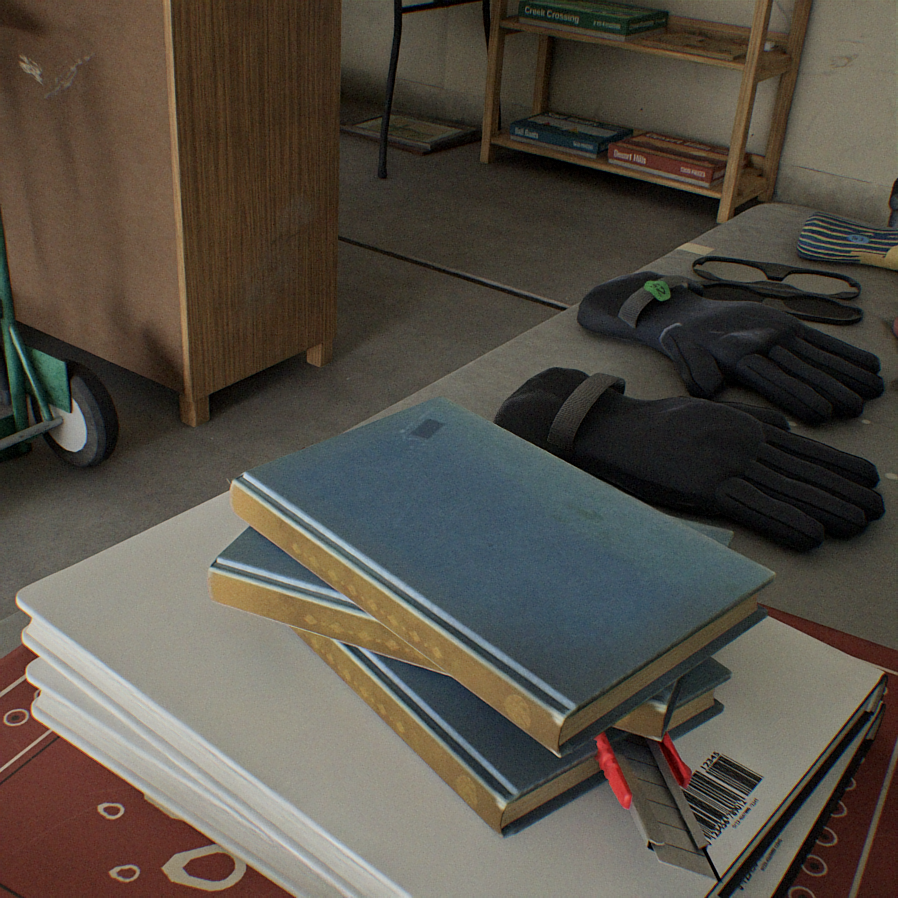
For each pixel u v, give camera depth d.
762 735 0.463
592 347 0.903
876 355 0.920
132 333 2.271
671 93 3.910
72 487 2.062
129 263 2.195
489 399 0.815
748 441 0.712
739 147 3.457
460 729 0.426
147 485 2.082
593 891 0.392
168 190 2.053
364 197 3.609
